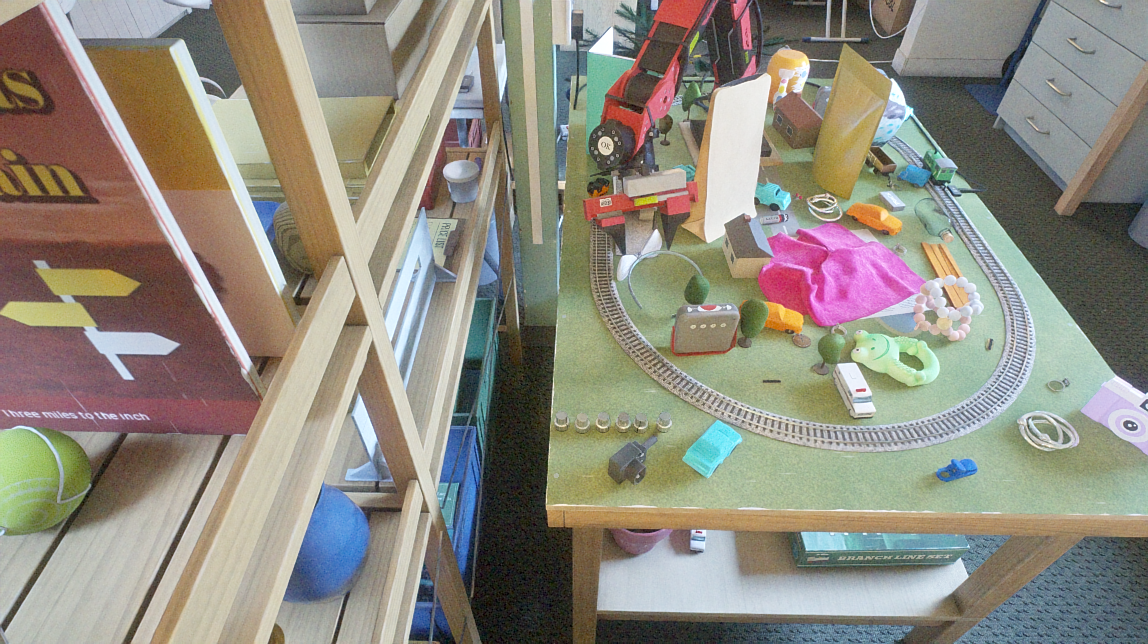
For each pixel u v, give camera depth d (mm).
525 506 1524
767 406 840
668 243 1027
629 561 1182
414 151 729
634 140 921
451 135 2653
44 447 373
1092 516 729
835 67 3367
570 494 747
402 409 630
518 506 1524
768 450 791
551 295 1759
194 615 295
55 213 311
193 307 356
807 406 840
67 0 1743
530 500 1536
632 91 921
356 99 743
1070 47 2400
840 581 1153
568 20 1215
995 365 891
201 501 410
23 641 347
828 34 3603
